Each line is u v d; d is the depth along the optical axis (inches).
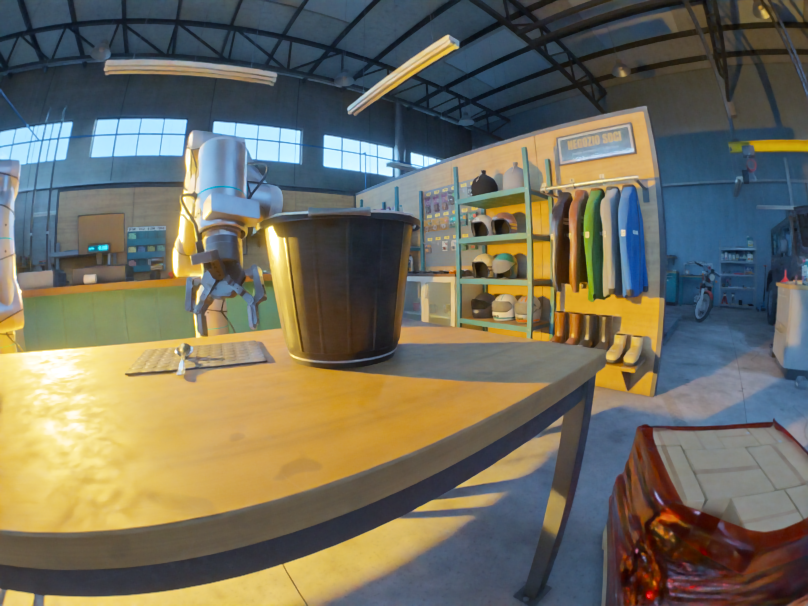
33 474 5.83
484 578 30.96
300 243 20.99
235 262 20.52
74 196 107.99
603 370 91.25
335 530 10.85
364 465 10.85
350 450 11.91
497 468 56.76
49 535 3.93
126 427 11.48
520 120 425.32
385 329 23.75
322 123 352.23
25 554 3.02
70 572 4.44
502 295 111.32
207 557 7.81
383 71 328.73
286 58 283.63
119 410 13.04
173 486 8.27
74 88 176.53
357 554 36.47
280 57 279.91
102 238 64.28
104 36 156.29
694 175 247.84
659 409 68.82
